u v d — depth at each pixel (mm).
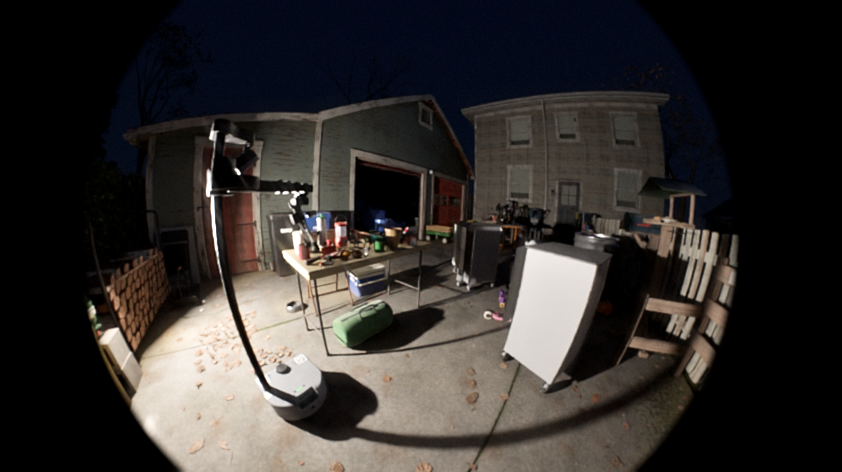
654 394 356
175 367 532
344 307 1810
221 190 439
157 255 973
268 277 2312
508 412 677
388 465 448
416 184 9607
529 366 884
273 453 382
